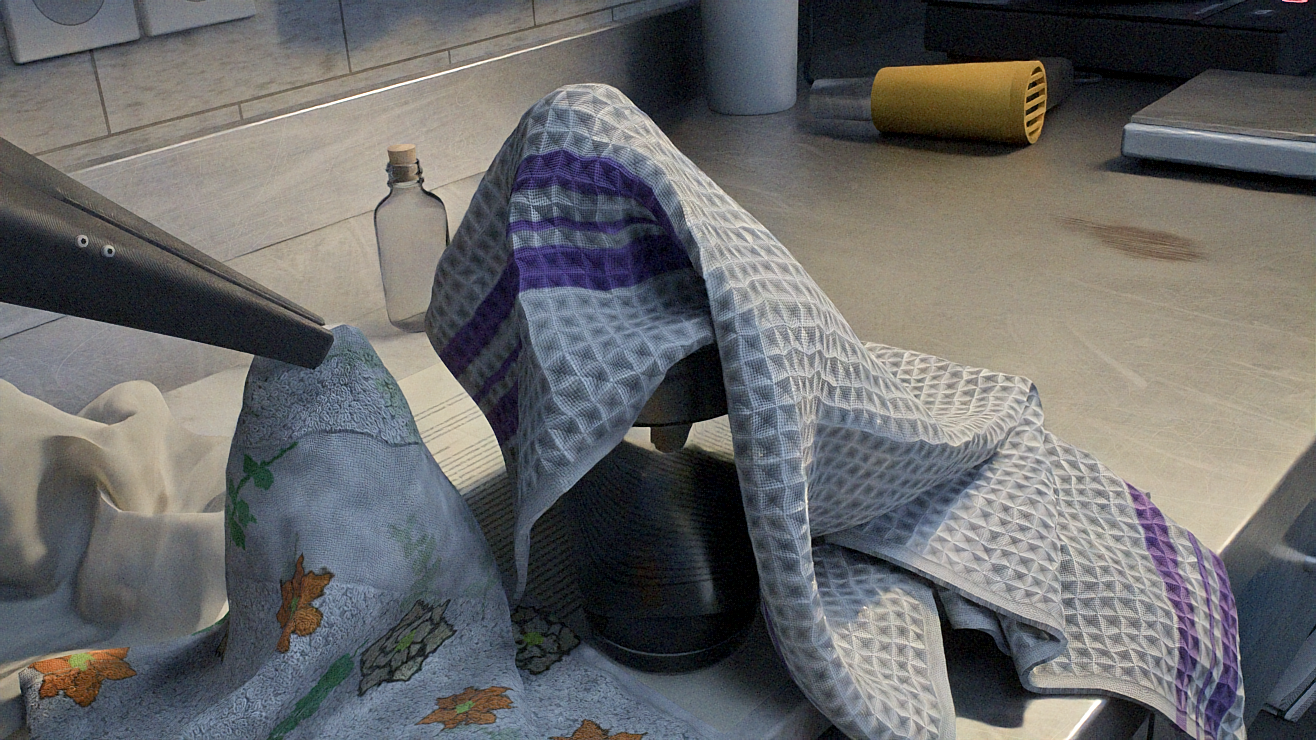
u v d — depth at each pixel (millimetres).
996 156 1067
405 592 399
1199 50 1208
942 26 1375
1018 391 550
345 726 412
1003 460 535
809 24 1387
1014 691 472
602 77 1196
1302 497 630
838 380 426
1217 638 509
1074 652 481
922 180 1020
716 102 1243
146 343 814
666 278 410
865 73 1359
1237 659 517
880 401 443
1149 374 694
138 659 455
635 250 402
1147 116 1007
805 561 395
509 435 478
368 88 1016
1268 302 770
